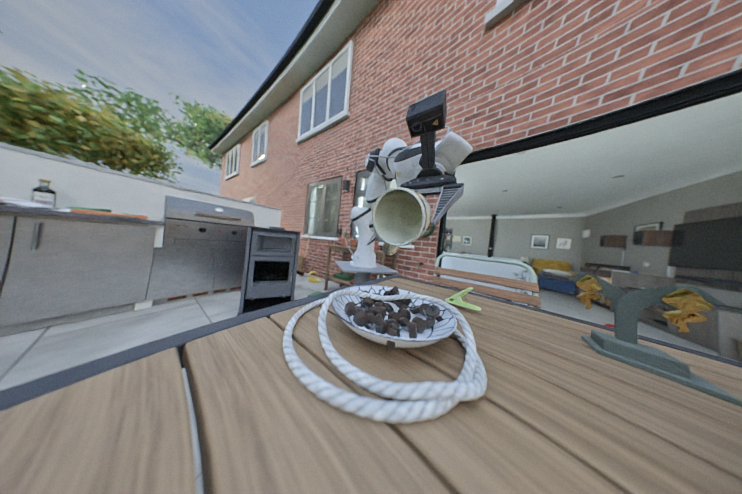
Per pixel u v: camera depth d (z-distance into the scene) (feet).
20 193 5.539
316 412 0.459
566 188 11.765
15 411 0.513
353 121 10.166
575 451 0.491
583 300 1.101
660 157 8.573
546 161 8.685
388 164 2.204
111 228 5.122
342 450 0.394
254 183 19.793
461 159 1.161
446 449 0.422
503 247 20.725
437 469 0.396
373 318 0.815
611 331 1.353
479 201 15.722
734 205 9.142
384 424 0.448
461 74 6.672
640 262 12.153
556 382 0.704
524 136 5.436
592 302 13.080
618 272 11.284
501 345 0.888
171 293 5.961
